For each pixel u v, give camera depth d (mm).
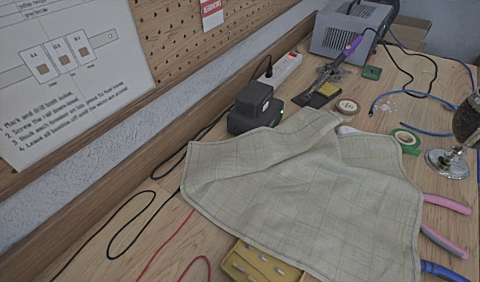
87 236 410
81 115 318
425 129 585
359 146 526
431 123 599
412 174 494
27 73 254
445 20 2335
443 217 429
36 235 342
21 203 324
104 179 406
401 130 556
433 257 383
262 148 499
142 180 480
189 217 432
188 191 462
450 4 2249
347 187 457
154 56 381
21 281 348
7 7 222
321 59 825
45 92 275
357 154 522
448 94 682
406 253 374
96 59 308
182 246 397
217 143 552
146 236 409
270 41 753
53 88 280
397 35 2226
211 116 601
